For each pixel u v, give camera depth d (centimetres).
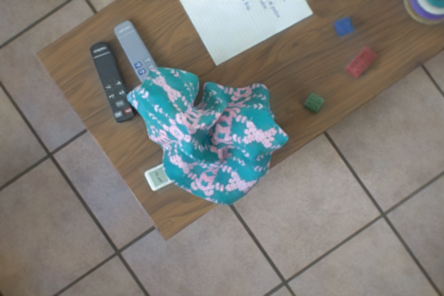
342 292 186.7
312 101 142.8
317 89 144.8
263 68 144.9
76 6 189.9
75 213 187.5
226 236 187.3
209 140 137.5
